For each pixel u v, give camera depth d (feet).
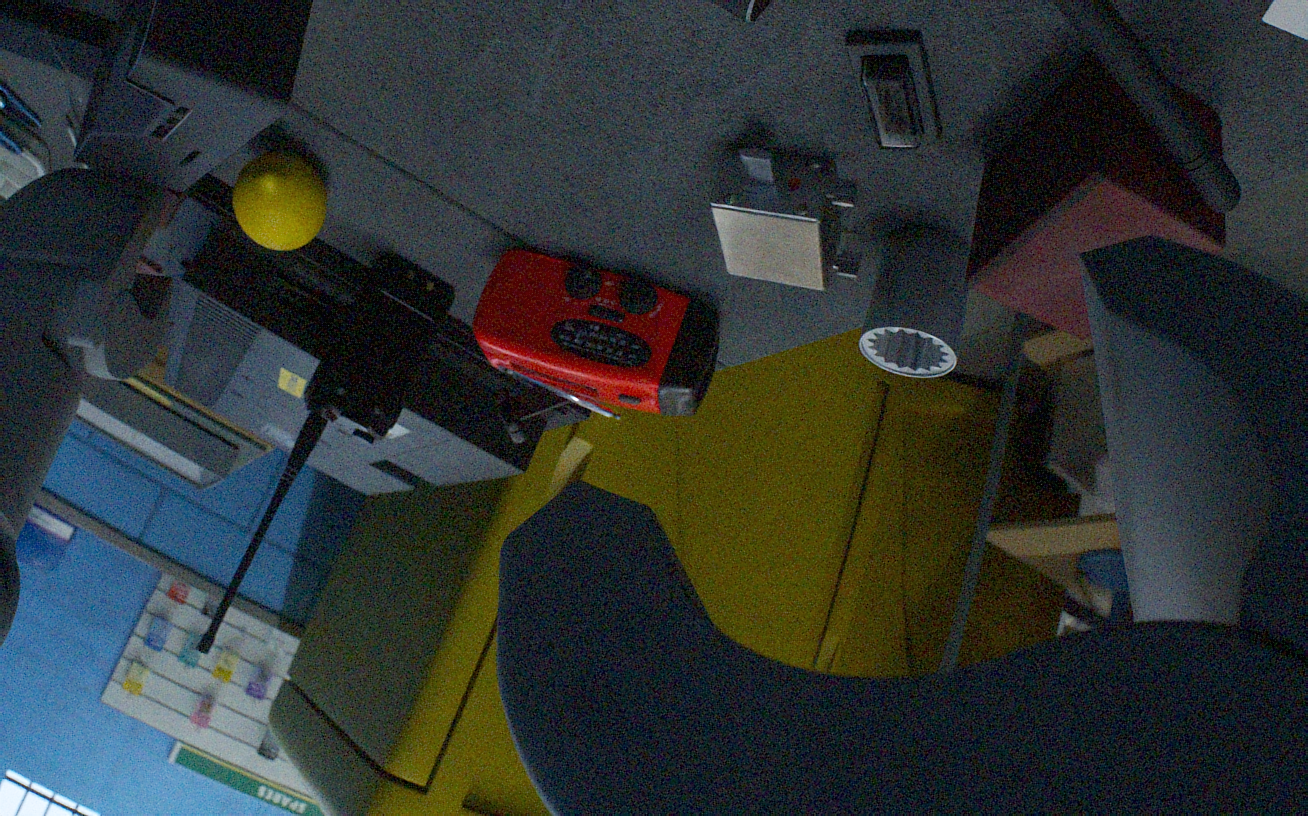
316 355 2.061
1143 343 0.311
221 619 1.604
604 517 0.396
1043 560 4.627
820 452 4.598
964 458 6.207
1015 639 5.453
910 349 1.154
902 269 1.108
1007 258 0.849
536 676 0.310
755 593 4.228
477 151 1.435
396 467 2.985
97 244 1.344
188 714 10.163
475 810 3.361
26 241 1.332
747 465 4.402
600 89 1.177
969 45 0.851
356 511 6.565
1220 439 0.265
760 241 1.147
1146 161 0.706
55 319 1.261
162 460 5.626
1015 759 0.188
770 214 1.092
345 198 1.786
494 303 1.589
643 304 1.507
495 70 1.233
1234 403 0.244
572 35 1.107
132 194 1.454
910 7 0.847
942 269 1.088
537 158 1.382
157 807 9.711
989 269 0.877
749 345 1.623
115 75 1.163
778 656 4.183
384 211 1.764
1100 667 0.196
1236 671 0.170
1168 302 0.314
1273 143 0.740
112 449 6.009
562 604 0.347
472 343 2.099
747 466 4.400
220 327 2.204
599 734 0.266
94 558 10.330
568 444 3.992
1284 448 0.213
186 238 2.210
